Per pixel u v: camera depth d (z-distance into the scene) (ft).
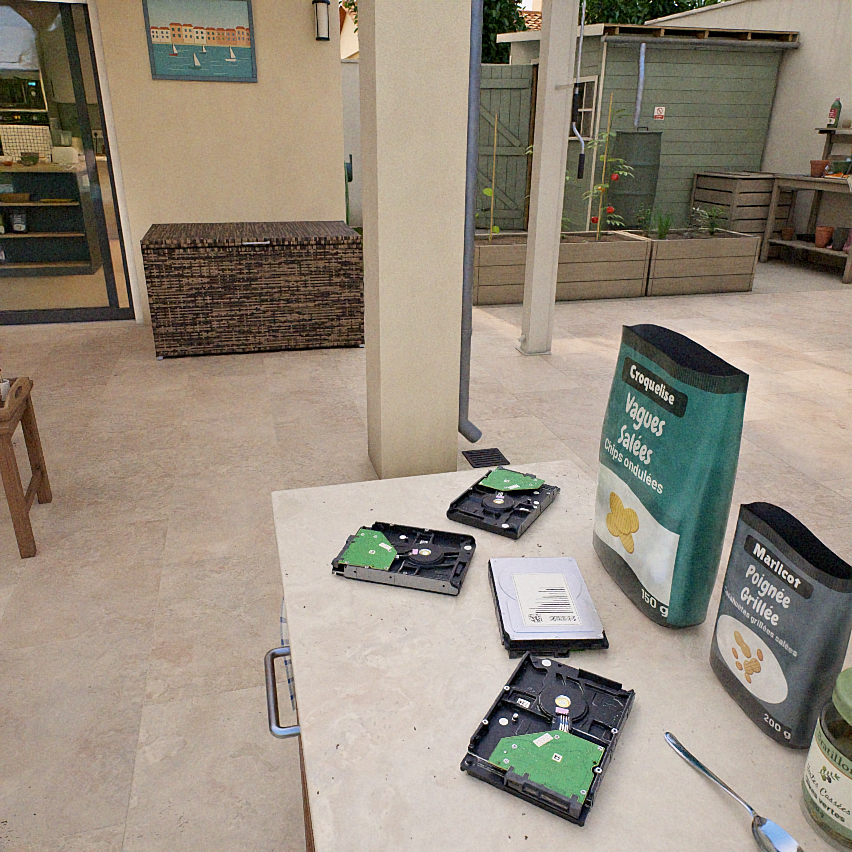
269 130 15.212
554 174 13.075
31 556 7.451
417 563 2.658
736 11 27.425
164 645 6.226
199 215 15.483
